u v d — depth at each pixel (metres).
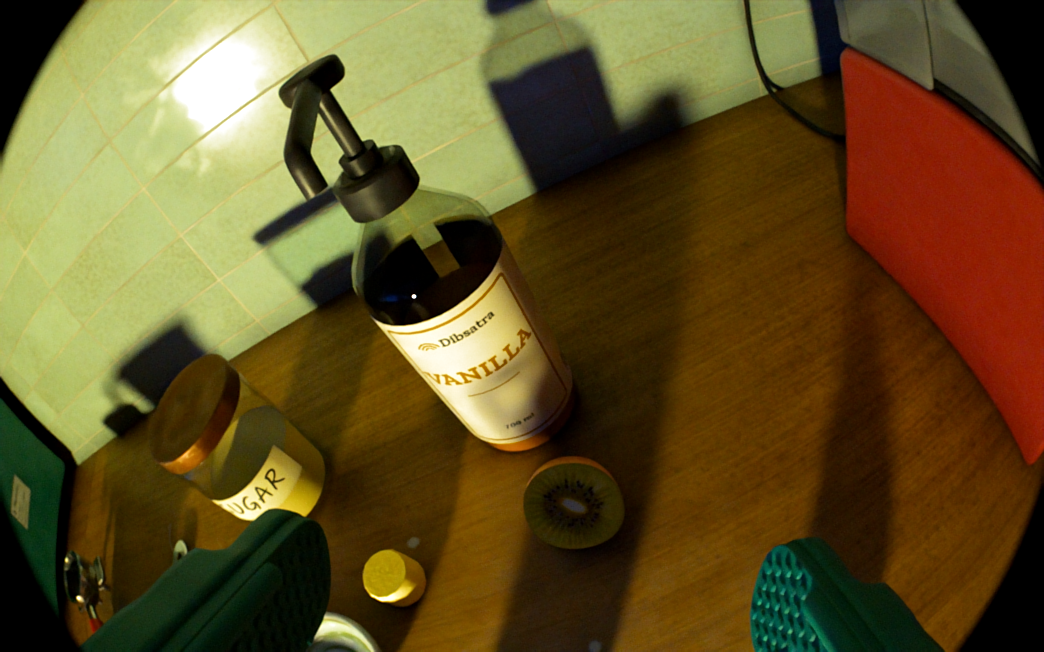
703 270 0.372
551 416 0.309
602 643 0.235
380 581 0.276
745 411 0.291
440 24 0.378
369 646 0.251
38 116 0.266
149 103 0.331
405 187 0.214
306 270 0.498
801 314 0.315
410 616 0.280
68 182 0.335
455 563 0.296
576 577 0.265
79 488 0.525
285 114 0.390
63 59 0.246
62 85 0.265
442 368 0.260
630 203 0.451
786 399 0.284
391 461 0.364
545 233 0.466
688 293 0.364
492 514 0.310
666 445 0.298
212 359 0.316
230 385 0.295
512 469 0.326
